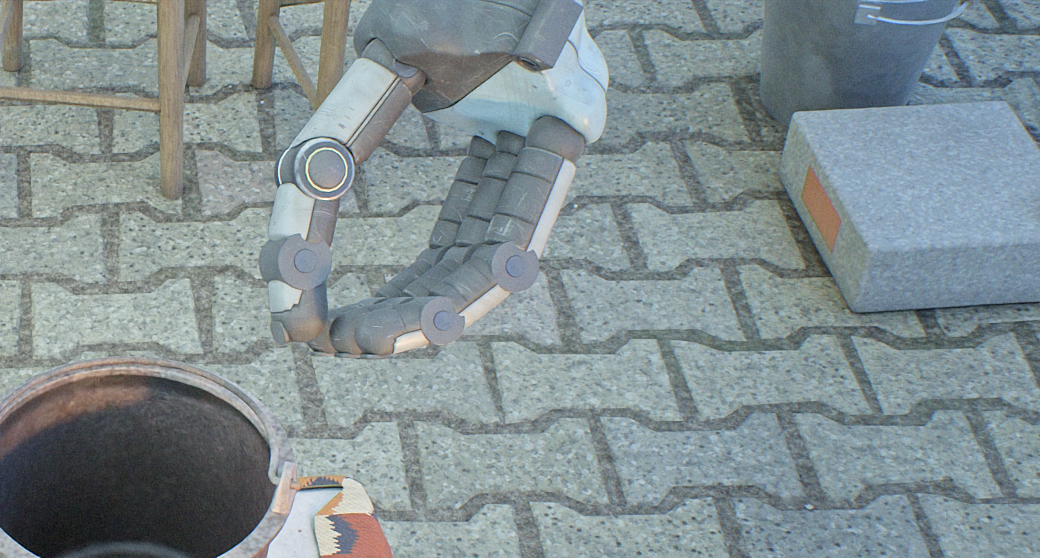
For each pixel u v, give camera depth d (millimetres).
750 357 2683
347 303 2767
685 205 2917
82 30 3247
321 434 2590
